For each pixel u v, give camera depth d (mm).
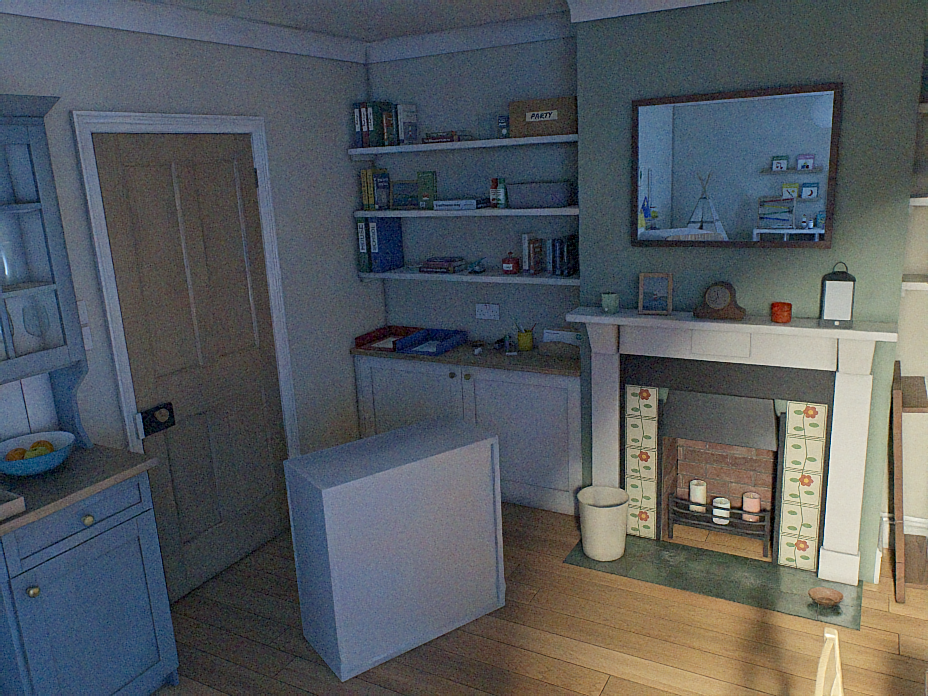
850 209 2877
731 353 3179
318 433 4057
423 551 2865
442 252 4231
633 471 3567
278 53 3581
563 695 2604
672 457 3682
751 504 3488
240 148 3417
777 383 3140
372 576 2747
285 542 3771
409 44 3986
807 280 3011
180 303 3201
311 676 2769
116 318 2911
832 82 2807
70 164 2713
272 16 3257
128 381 2982
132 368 3005
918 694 2523
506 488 3976
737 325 3002
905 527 3372
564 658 2796
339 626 2680
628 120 3204
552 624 3001
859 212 2865
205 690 2724
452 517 2919
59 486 2345
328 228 4001
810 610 2996
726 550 3483
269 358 3684
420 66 4021
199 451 3354
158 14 2942
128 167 2933
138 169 2972
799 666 2687
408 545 2819
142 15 2893
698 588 3186
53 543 2280
